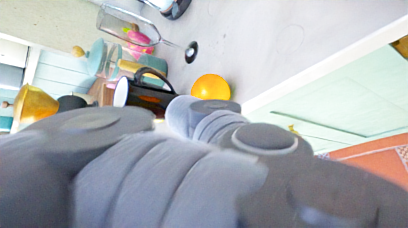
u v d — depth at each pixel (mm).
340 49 311
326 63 329
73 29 797
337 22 321
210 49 534
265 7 426
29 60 780
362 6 300
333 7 328
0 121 1298
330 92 492
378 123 755
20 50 833
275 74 384
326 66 337
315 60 336
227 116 89
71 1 833
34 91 726
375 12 289
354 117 669
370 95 533
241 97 434
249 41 443
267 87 392
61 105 782
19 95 706
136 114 51
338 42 315
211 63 523
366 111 633
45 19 751
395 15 274
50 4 781
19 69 986
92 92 1340
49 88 1345
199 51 568
